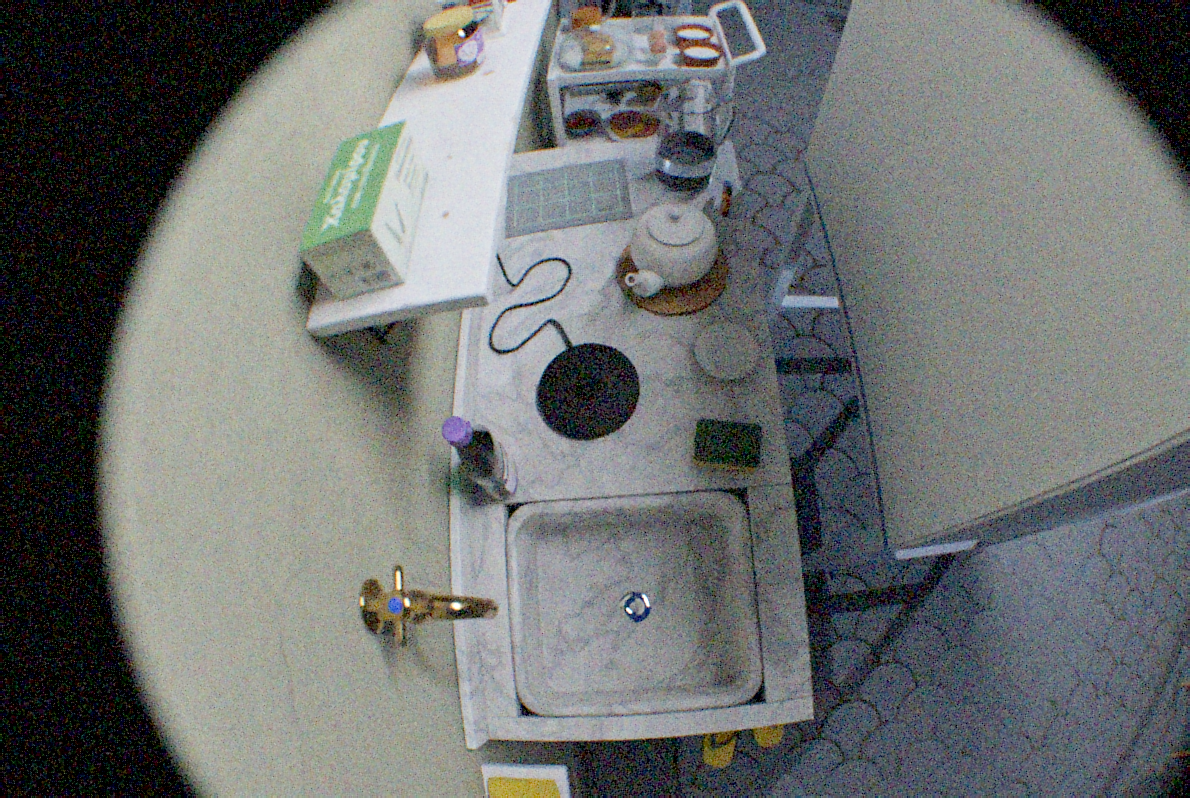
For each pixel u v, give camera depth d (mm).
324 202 297
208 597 219
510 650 736
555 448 812
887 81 598
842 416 1775
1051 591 1657
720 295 891
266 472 303
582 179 945
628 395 821
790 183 2041
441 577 660
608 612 887
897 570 1656
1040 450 445
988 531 716
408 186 350
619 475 806
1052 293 393
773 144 2097
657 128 1422
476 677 691
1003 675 1576
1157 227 234
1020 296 445
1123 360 312
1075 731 1515
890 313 767
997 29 320
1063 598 1651
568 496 795
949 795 1460
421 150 403
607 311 873
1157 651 1600
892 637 1601
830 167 907
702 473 813
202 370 223
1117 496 524
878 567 1656
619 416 812
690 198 945
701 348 850
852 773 1484
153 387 174
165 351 182
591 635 876
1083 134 279
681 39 1140
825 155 920
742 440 795
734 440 794
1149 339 276
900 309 731
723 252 903
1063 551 1697
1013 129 375
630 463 812
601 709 721
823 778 1478
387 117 420
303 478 356
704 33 1170
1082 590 1662
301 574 339
